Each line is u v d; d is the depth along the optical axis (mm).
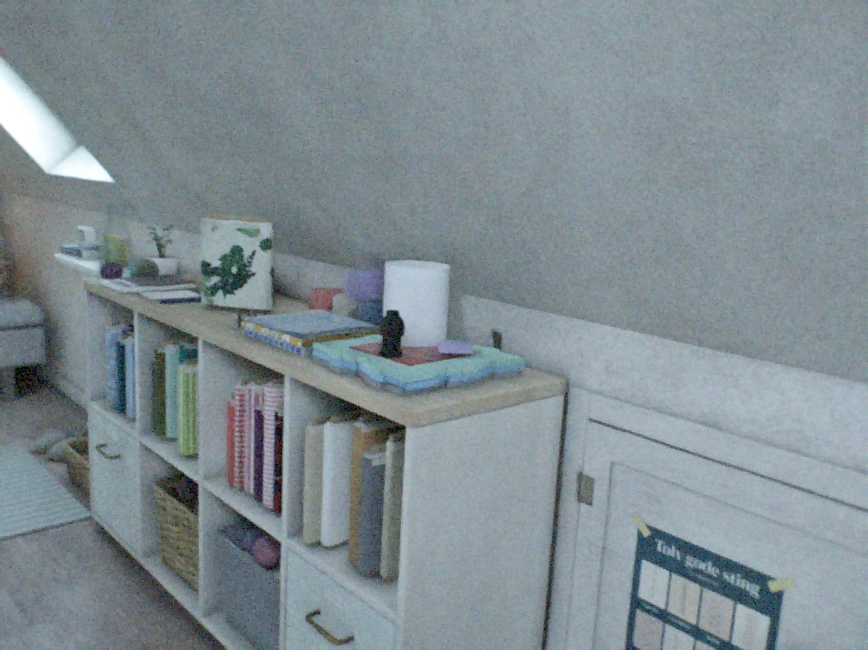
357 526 1494
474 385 1451
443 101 1274
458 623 1452
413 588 1357
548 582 1617
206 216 2468
